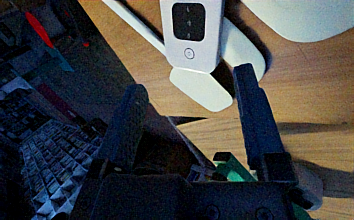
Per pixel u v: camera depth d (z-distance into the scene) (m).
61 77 3.222
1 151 8.944
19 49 2.852
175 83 0.232
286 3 0.115
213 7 0.133
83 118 5.049
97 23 0.257
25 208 5.111
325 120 0.170
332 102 0.154
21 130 11.719
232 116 0.243
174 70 0.216
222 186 0.051
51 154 6.260
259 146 0.062
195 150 2.251
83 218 0.059
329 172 0.302
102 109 3.249
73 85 3.166
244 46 0.152
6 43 2.447
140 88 0.114
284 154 0.057
